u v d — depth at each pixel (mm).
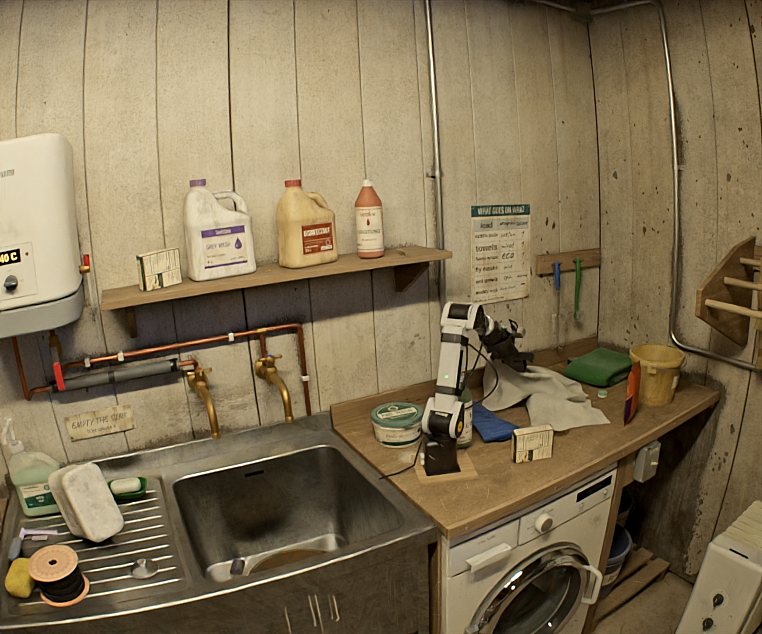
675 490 1910
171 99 1283
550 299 2052
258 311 1520
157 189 1319
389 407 1602
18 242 946
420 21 1574
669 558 1938
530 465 1373
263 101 1405
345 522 1582
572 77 1917
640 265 1966
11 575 833
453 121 1702
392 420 1513
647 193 1870
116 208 1274
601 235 2123
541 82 1847
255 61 1368
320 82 1470
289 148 1470
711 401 1644
